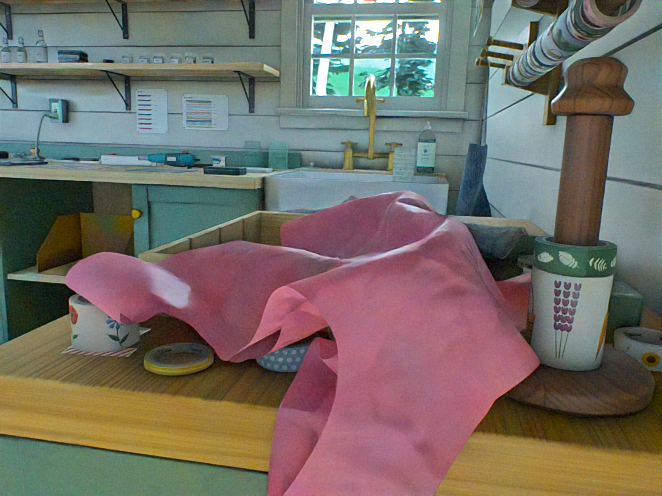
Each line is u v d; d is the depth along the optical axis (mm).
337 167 2266
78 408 286
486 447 248
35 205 2126
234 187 1715
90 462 291
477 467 251
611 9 419
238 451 273
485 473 251
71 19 2367
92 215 2230
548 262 278
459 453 251
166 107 2357
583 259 268
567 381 266
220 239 531
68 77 2419
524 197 1100
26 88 2466
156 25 2302
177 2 2268
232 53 2263
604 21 412
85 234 2252
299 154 2265
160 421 278
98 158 2440
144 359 305
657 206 462
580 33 462
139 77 2357
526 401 268
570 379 269
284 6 2175
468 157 1377
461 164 2170
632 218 517
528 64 681
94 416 286
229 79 2285
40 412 292
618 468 239
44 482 300
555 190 836
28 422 294
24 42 2428
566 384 263
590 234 275
